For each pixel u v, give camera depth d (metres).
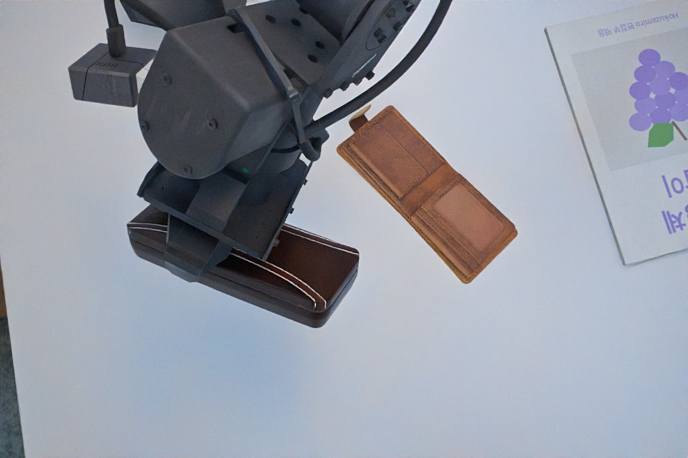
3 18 0.785
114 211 0.744
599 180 0.750
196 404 0.707
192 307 0.725
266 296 0.501
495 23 0.792
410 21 0.791
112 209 0.744
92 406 0.705
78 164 0.753
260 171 0.472
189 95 0.384
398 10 0.404
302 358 0.717
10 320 0.720
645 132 0.762
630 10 0.790
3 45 0.778
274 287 0.493
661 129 0.763
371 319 0.726
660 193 0.749
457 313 0.728
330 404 0.709
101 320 0.721
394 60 0.782
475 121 0.769
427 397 0.711
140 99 0.402
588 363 0.720
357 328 0.724
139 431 0.701
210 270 0.511
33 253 0.734
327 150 0.760
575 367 0.719
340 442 0.702
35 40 0.780
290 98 0.381
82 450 0.696
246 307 0.726
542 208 0.751
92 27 0.784
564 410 0.711
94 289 0.728
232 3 0.732
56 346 0.716
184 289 0.729
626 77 0.774
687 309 0.733
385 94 0.774
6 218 0.741
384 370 0.716
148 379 0.711
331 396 0.710
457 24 0.791
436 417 0.708
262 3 0.434
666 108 0.768
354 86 0.775
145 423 0.702
